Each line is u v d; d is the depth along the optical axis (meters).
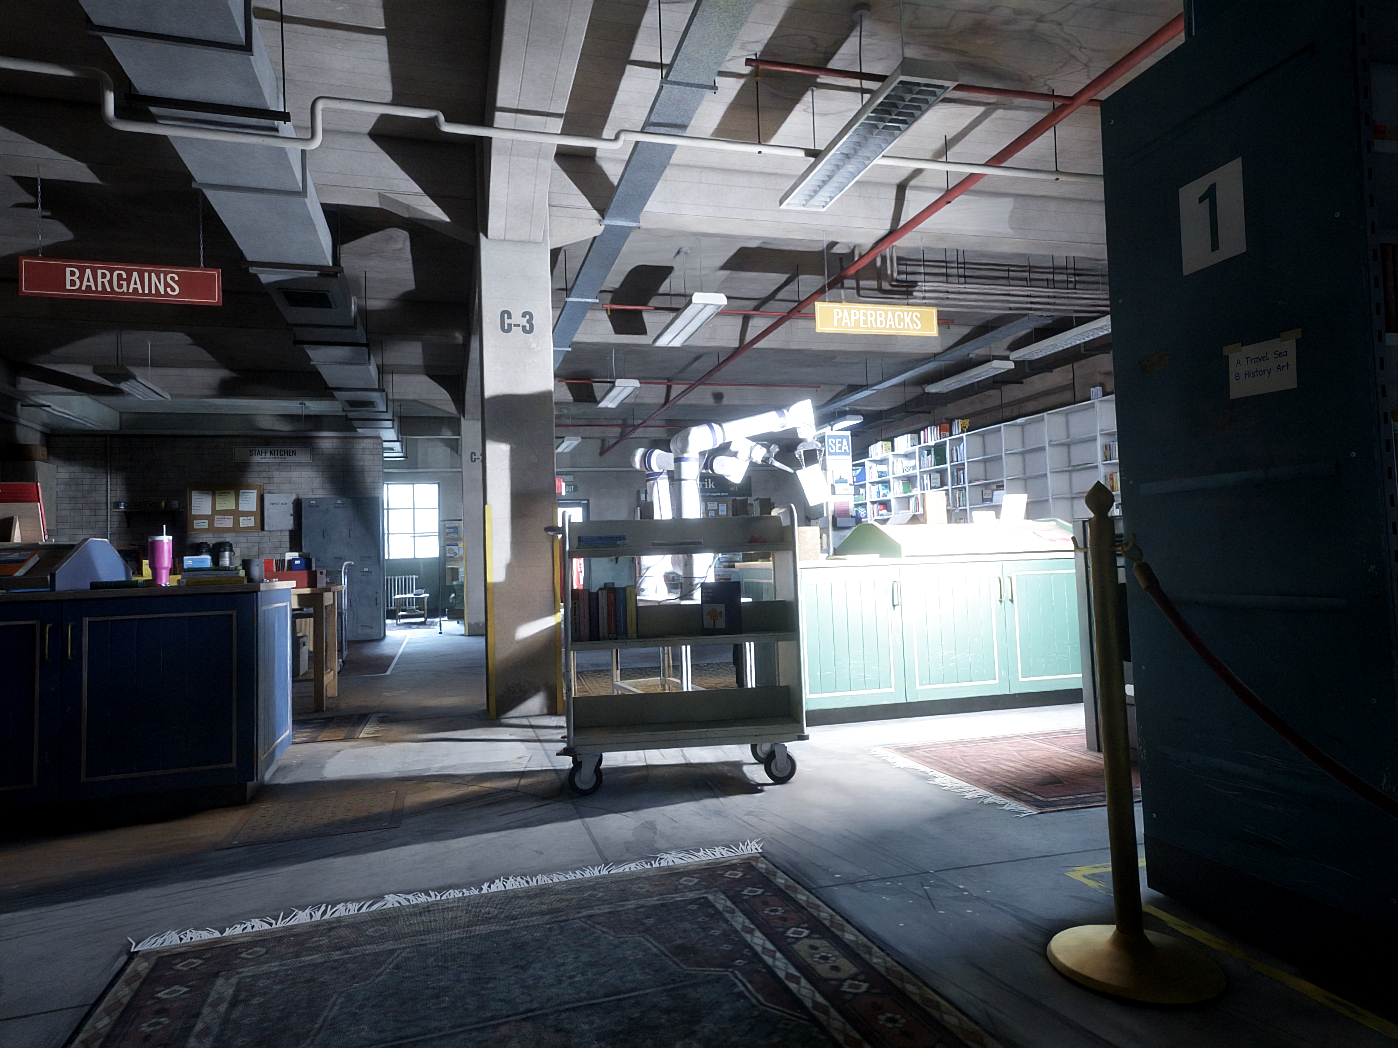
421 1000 1.765
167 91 3.479
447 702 5.646
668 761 3.750
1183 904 2.121
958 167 4.642
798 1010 1.668
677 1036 1.594
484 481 5.088
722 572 10.270
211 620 3.289
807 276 7.846
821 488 4.900
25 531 3.469
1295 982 1.746
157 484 11.060
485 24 4.087
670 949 1.941
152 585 3.355
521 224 5.004
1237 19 1.899
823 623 4.383
